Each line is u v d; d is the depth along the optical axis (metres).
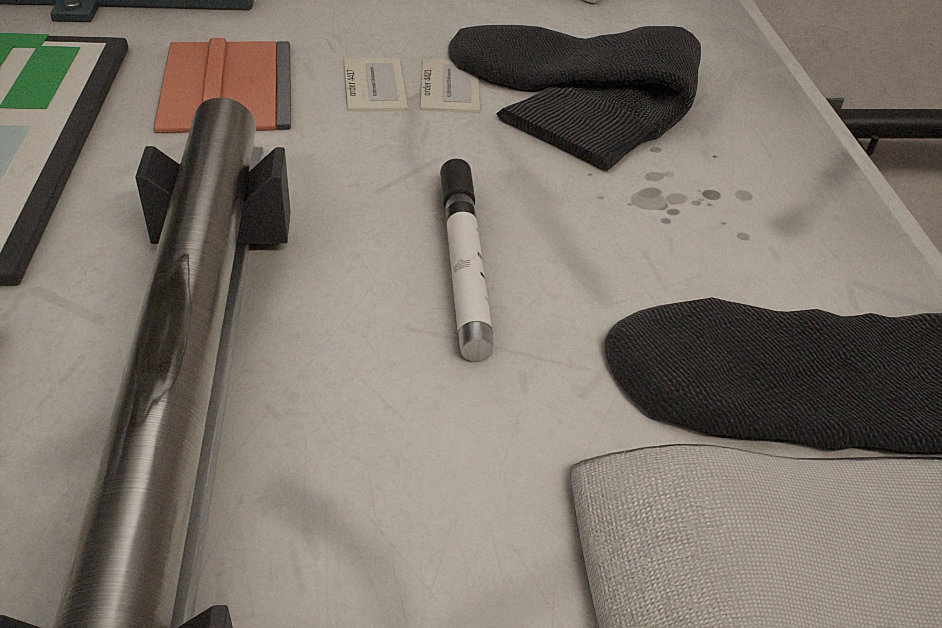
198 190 0.350
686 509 0.289
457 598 0.285
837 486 0.315
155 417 0.266
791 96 0.548
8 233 0.391
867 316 0.386
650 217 0.445
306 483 0.314
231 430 0.329
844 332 0.376
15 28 0.548
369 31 0.576
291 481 0.314
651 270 0.414
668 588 0.269
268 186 0.376
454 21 0.595
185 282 0.310
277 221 0.389
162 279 0.312
